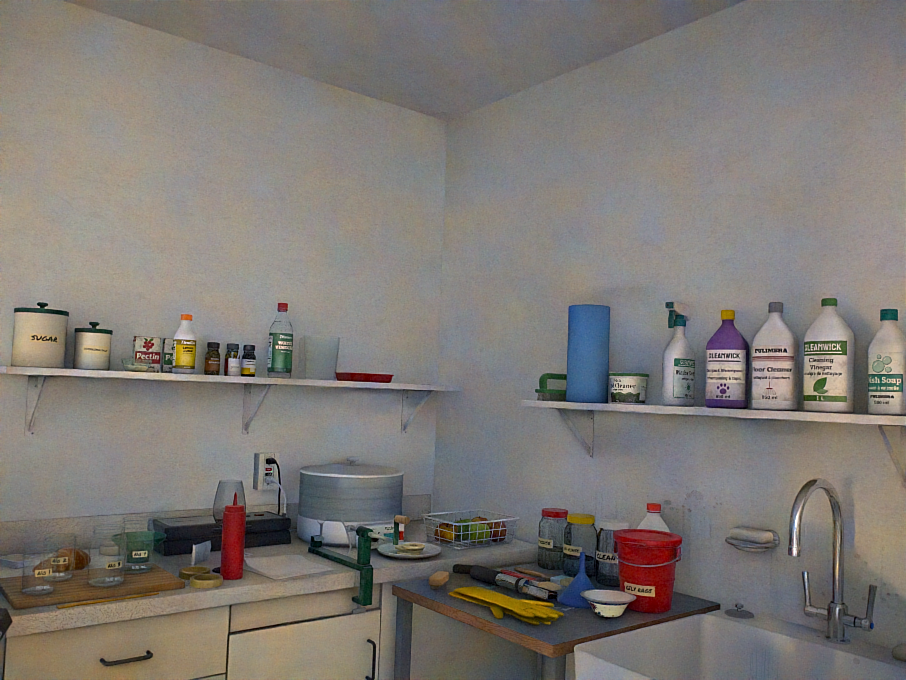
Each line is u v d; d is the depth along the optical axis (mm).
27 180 2140
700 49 2173
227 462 2474
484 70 2579
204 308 2440
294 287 2636
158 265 2355
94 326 2129
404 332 2915
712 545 2040
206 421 2435
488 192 2845
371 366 2820
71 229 2206
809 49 1925
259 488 2497
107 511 2246
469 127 2958
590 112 2480
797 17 1955
